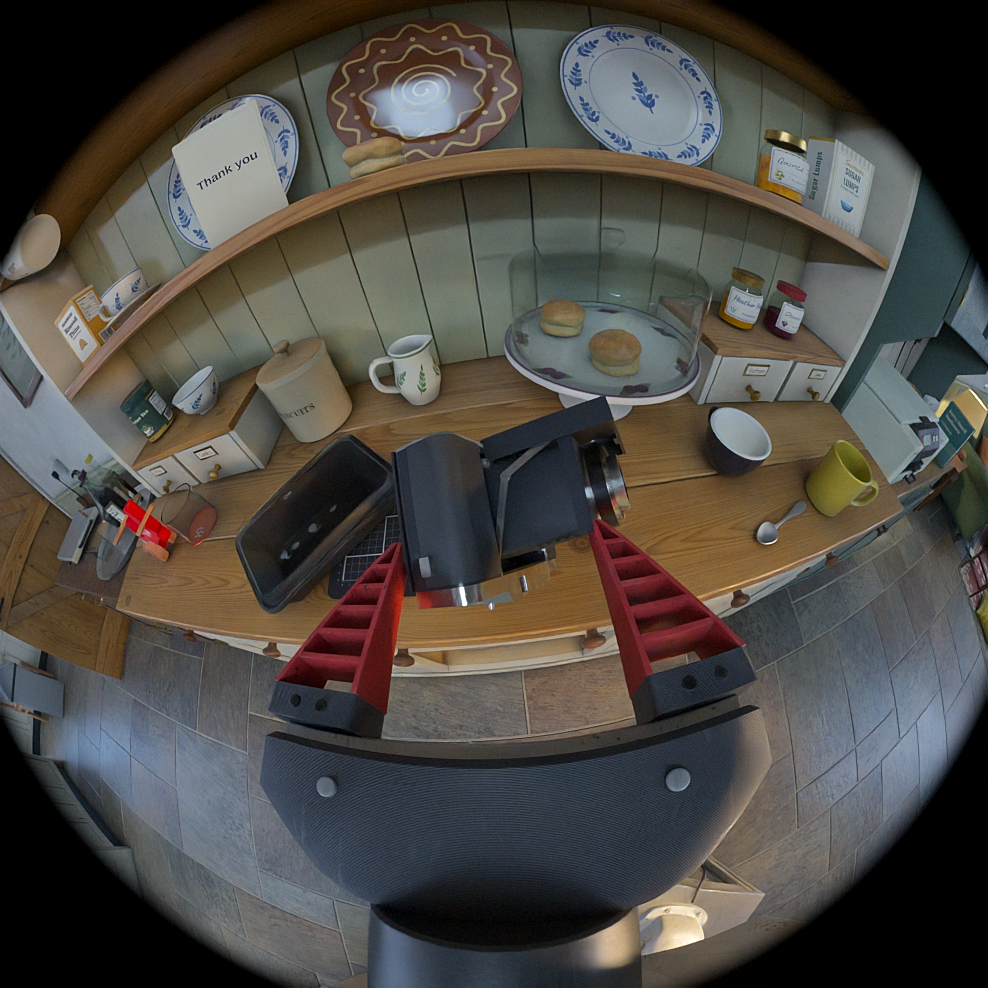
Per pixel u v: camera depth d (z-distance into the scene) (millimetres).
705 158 213
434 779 52
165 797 543
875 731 425
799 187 144
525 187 315
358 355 523
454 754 67
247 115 98
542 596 304
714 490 345
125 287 180
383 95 172
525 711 934
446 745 69
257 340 450
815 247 289
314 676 96
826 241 255
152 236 213
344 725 69
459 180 302
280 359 404
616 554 123
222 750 803
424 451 133
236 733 867
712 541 308
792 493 321
